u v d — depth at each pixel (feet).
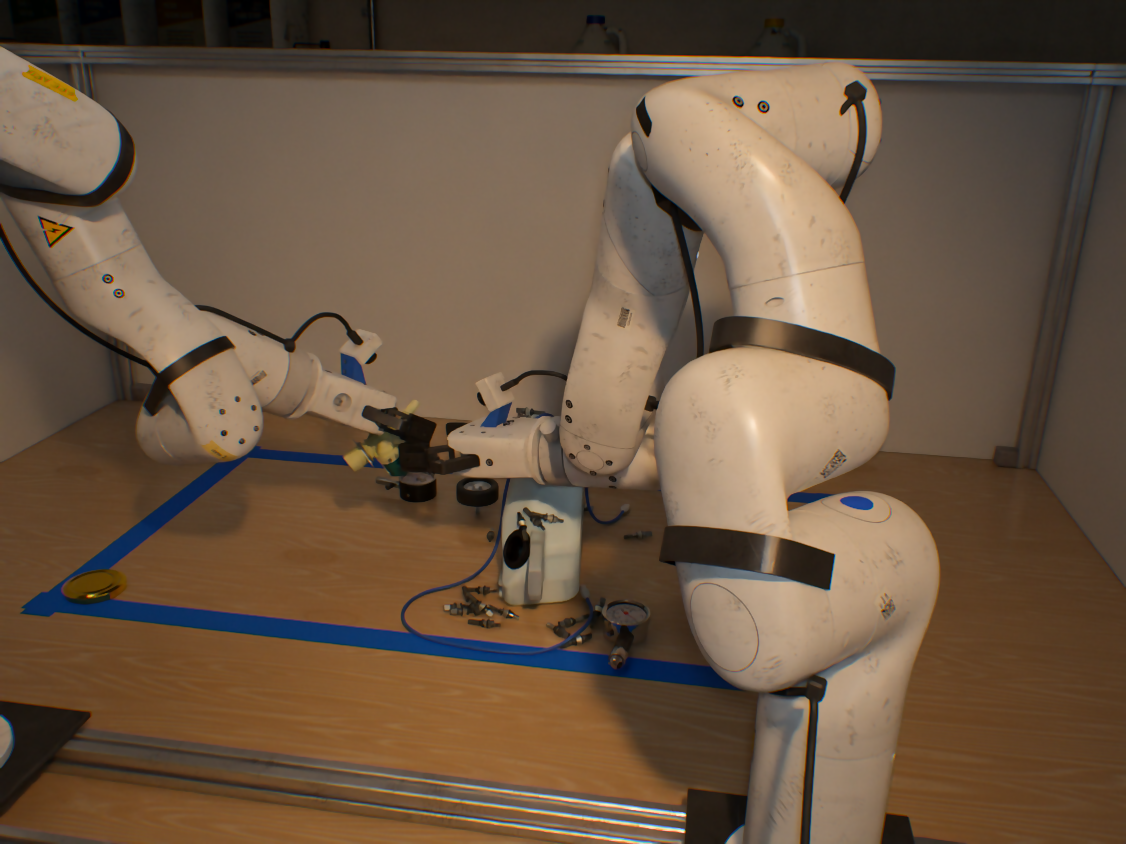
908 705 3.226
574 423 2.875
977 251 4.919
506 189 5.200
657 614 3.731
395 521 4.441
